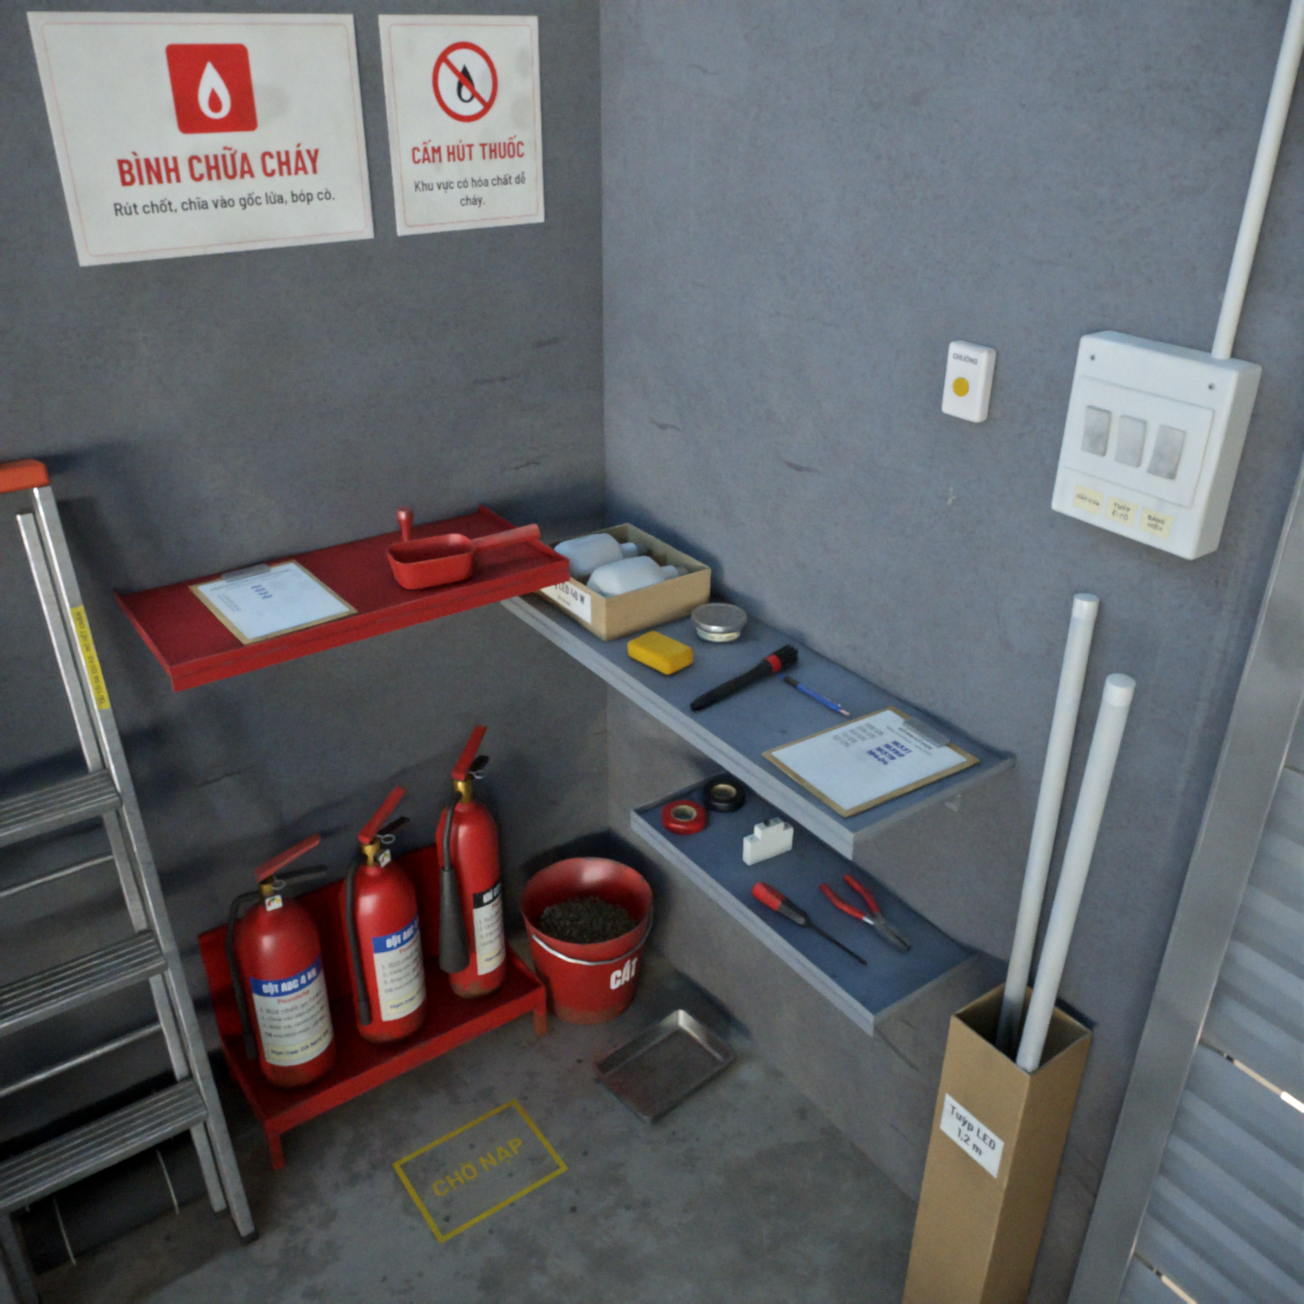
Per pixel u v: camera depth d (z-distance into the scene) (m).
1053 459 1.387
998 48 1.302
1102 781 1.256
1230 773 1.199
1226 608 1.257
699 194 1.780
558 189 1.939
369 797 2.191
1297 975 1.245
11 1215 1.934
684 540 2.059
